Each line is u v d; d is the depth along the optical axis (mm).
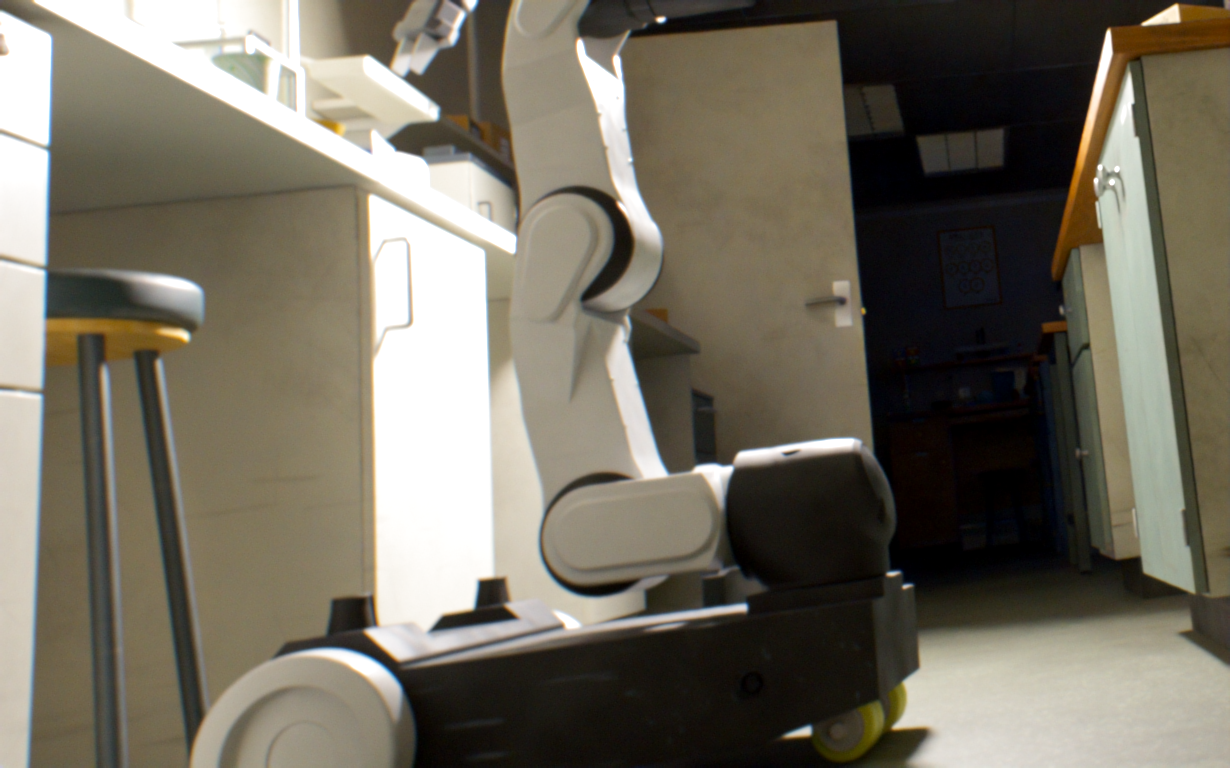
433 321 2422
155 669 2061
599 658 1599
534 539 3195
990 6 6971
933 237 11036
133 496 2103
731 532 1771
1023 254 11072
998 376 10378
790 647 1645
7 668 1336
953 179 10472
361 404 2159
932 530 10003
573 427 1820
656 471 1870
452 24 2498
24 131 1429
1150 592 3604
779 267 5272
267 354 2157
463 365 2541
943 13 6986
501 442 3230
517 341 1812
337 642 1605
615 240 1840
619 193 1881
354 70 3012
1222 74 2188
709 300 5226
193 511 2106
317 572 2104
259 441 2132
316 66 3007
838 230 5318
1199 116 2171
